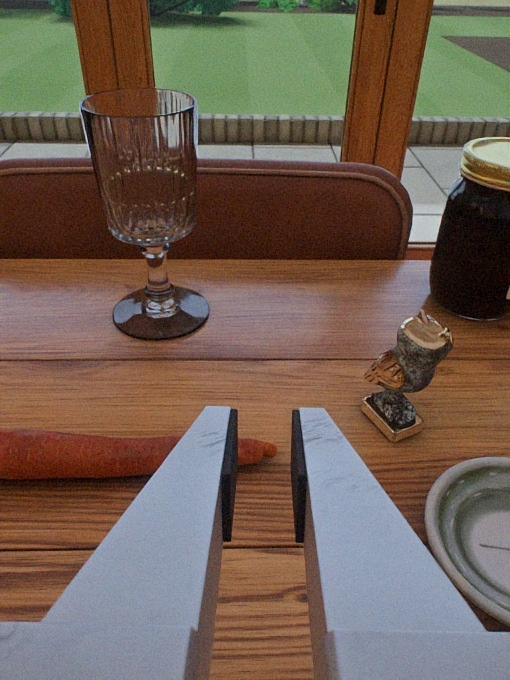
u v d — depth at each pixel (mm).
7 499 294
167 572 91
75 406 351
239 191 520
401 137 1633
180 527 102
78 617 82
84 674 69
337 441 133
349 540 99
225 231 538
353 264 506
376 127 1613
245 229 536
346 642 74
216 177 517
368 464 317
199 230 538
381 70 1518
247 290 466
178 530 101
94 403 354
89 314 434
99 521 284
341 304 452
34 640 74
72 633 75
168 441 302
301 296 460
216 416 146
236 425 147
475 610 250
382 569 92
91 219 527
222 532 128
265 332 419
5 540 274
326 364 389
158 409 350
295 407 354
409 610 84
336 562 94
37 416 343
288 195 518
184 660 71
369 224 521
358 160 1672
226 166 518
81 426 337
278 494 299
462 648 73
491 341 414
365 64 1508
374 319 435
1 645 73
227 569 264
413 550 97
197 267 496
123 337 410
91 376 375
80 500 294
